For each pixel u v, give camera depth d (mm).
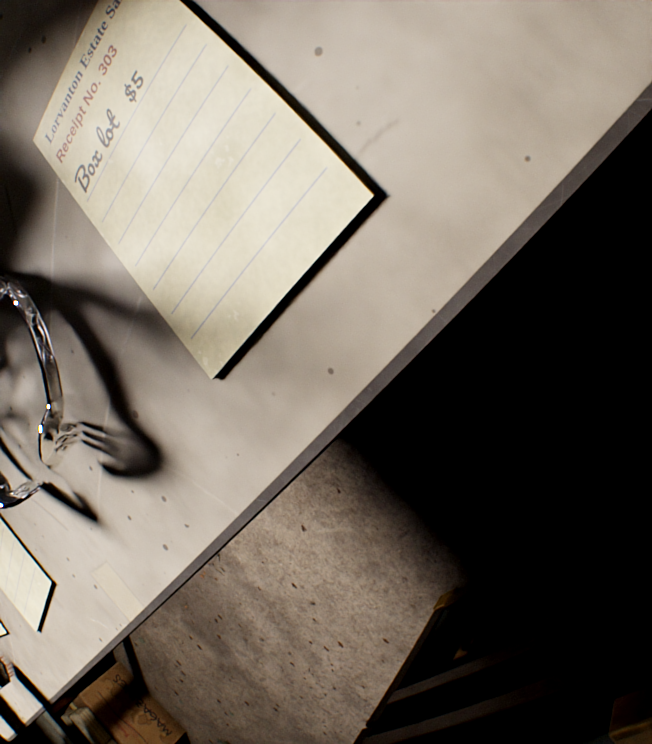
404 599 1147
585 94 114
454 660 782
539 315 845
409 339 156
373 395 167
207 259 181
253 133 159
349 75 141
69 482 270
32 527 310
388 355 161
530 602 709
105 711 1764
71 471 265
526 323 860
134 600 274
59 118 197
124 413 229
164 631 1672
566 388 856
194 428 210
